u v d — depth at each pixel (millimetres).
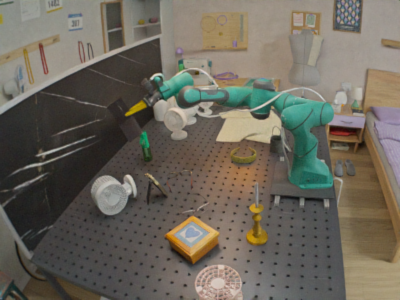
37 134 942
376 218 2331
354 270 1860
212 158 1605
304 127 1187
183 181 1409
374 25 2825
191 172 1481
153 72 2032
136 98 1830
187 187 1367
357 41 2959
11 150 786
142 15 2990
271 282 909
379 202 2517
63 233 1016
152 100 1245
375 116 3139
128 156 1611
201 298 793
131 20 2803
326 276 926
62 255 909
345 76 3197
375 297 1639
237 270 952
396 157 2294
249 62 3274
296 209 1243
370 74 3086
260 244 1060
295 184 1355
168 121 1782
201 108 2272
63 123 1120
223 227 1140
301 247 1051
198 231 1029
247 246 1054
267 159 1604
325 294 859
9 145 773
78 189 1266
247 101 1457
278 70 3280
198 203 1267
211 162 1569
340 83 3251
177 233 1017
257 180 1430
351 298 1653
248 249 1041
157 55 2053
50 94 999
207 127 1958
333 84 3271
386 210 2415
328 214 1213
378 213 2385
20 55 1360
